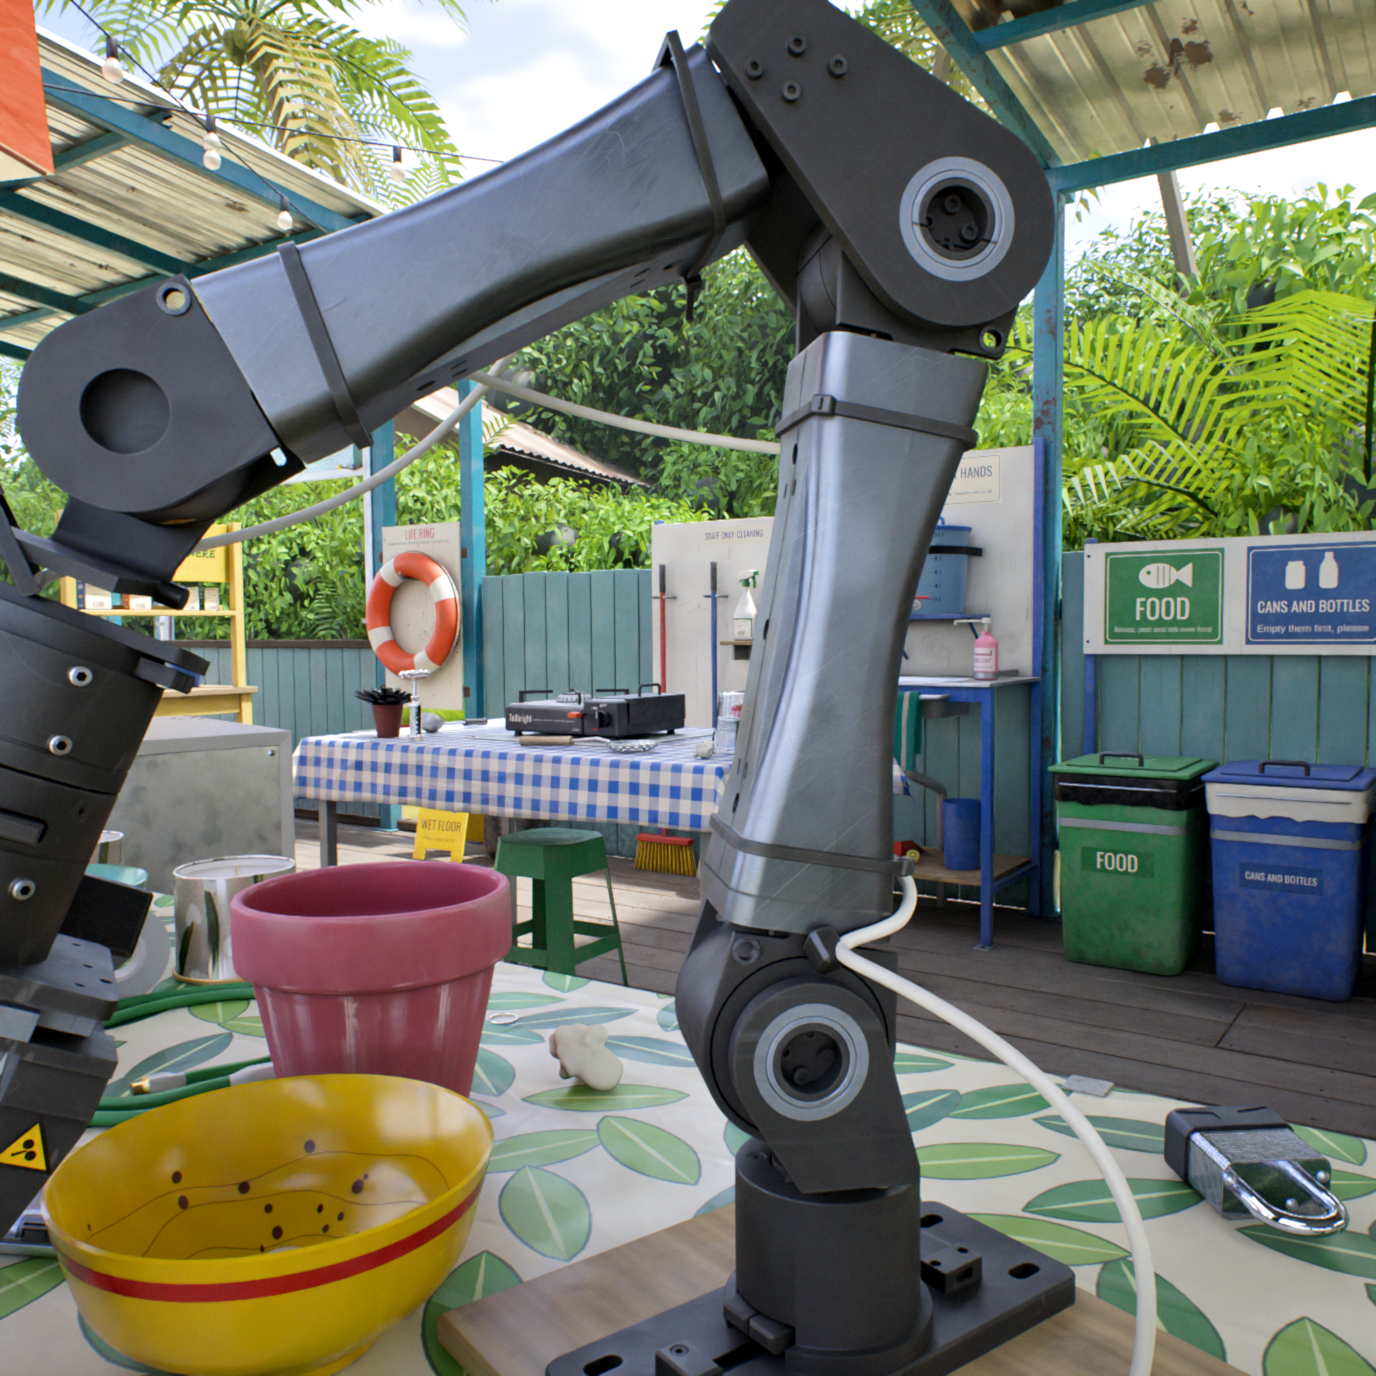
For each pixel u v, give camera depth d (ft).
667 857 16.205
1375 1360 1.414
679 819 7.514
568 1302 1.477
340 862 17.042
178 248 18.140
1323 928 10.428
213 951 2.930
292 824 5.776
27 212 16.192
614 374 74.231
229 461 1.147
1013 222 1.222
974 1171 1.901
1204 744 12.668
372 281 1.151
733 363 70.785
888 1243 1.293
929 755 14.416
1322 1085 8.590
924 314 1.211
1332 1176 1.882
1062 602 13.429
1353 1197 1.814
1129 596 12.765
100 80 13.438
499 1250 1.675
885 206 1.199
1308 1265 1.621
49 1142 1.144
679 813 7.516
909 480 1.257
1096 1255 1.649
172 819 5.417
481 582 18.455
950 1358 1.332
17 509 62.815
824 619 1.252
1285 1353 1.428
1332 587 11.695
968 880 12.384
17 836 1.103
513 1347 1.387
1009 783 13.877
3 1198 1.127
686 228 1.207
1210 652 12.344
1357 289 32.168
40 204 16.330
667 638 16.177
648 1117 2.117
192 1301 1.228
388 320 1.156
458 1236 1.409
